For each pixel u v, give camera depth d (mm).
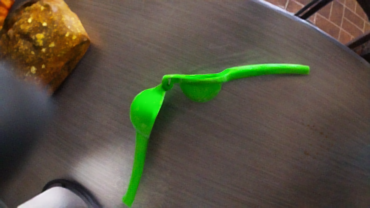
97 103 228
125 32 222
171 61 218
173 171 221
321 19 1045
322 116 204
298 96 206
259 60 209
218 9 211
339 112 201
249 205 214
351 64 198
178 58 217
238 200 215
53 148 236
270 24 206
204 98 173
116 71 224
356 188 200
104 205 231
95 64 227
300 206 209
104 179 230
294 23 204
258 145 212
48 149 237
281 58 207
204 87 162
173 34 217
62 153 235
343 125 201
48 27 164
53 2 173
